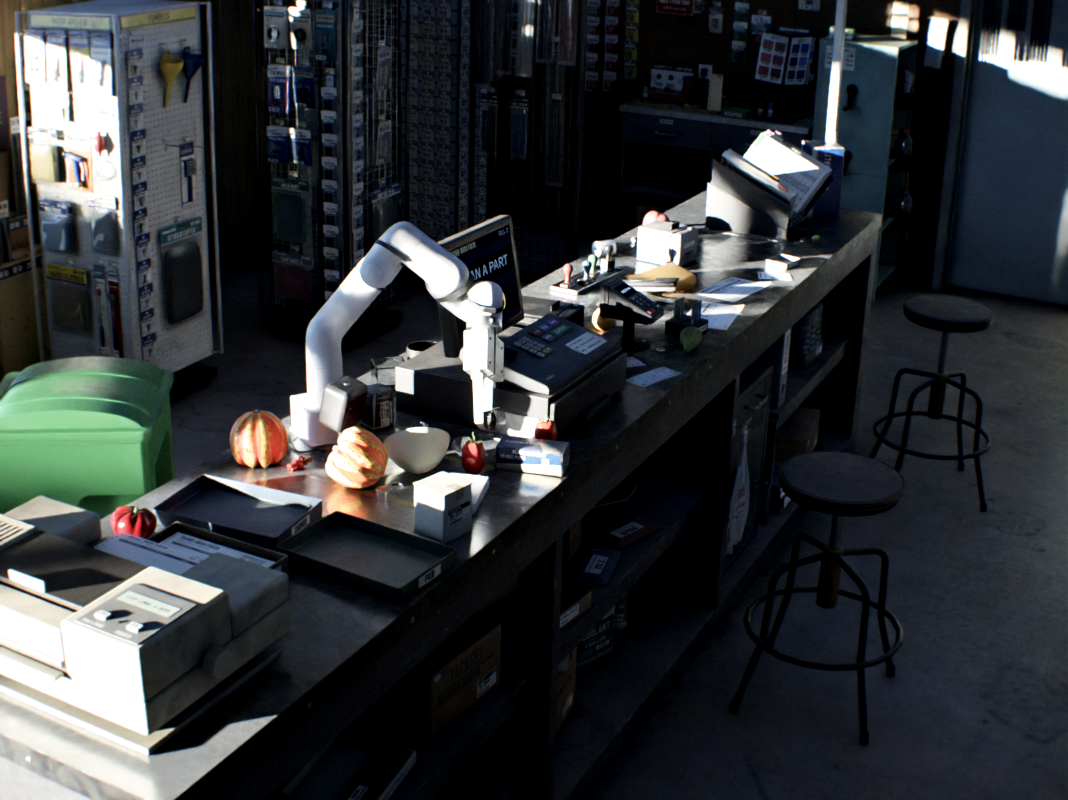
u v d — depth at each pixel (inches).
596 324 154.43
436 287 119.18
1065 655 167.08
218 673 82.15
